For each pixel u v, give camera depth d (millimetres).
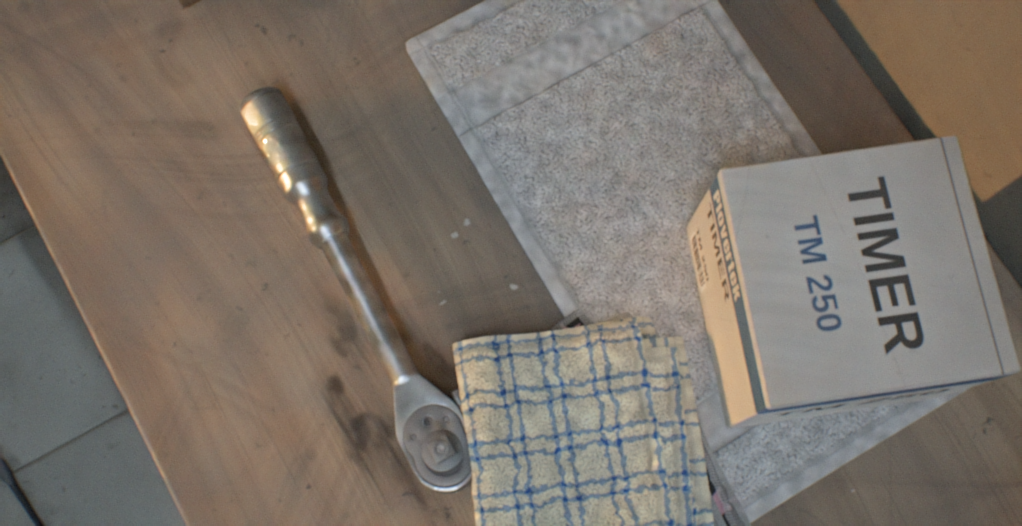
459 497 589
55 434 1447
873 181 525
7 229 1516
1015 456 597
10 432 1448
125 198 629
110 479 1433
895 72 647
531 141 635
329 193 631
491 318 613
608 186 629
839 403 532
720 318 569
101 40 653
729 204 521
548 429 577
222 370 605
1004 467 595
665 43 651
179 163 635
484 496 562
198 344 608
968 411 603
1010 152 587
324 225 598
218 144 638
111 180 632
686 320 610
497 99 642
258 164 635
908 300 510
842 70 652
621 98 642
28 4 658
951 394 601
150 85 646
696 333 608
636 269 617
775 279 512
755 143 636
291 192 606
